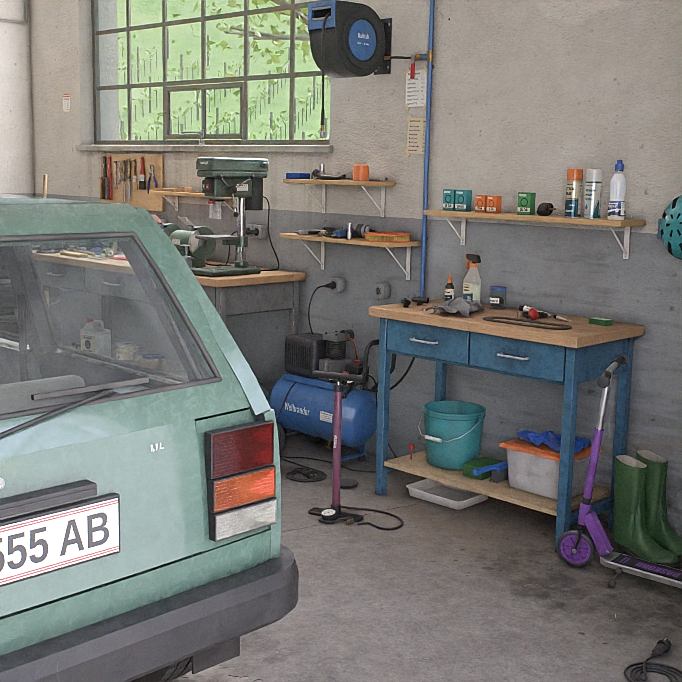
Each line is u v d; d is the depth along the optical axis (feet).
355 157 17.095
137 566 7.342
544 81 14.391
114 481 7.173
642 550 12.887
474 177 15.406
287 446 17.884
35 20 23.755
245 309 17.435
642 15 13.257
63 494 6.746
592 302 14.206
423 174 16.094
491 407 15.630
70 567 6.945
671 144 13.158
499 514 14.584
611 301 14.000
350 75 15.729
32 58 24.027
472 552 13.111
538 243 14.726
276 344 18.981
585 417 14.481
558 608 11.489
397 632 10.804
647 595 11.900
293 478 15.997
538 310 14.459
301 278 18.105
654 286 13.528
